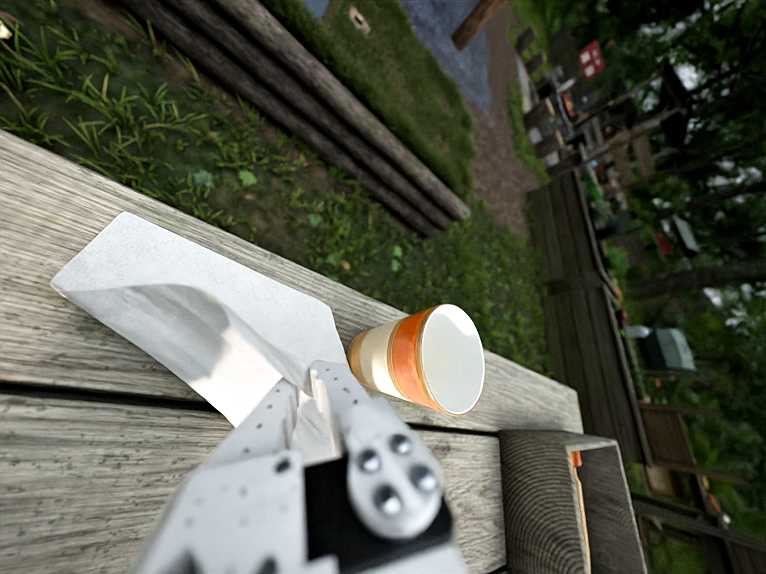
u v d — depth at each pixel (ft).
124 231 0.498
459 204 4.419
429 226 4.974
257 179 3.213
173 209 0.564
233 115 3.199
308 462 0.513
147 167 2.487
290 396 0.329
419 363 0.478
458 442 1.011
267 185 3.284
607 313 7.803
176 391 0.497
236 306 0.598
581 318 8.289
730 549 5.135
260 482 0.191
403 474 0.186
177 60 2.908
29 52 2.141
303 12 2.657
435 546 0.164
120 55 2.557
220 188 2.891
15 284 0.403
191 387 0.513
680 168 46.479
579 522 0.911
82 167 0.487
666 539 13.652
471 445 1.060
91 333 0.443
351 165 3.938
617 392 6.961
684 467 5.704
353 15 3.459
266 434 0.261
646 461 6.078
